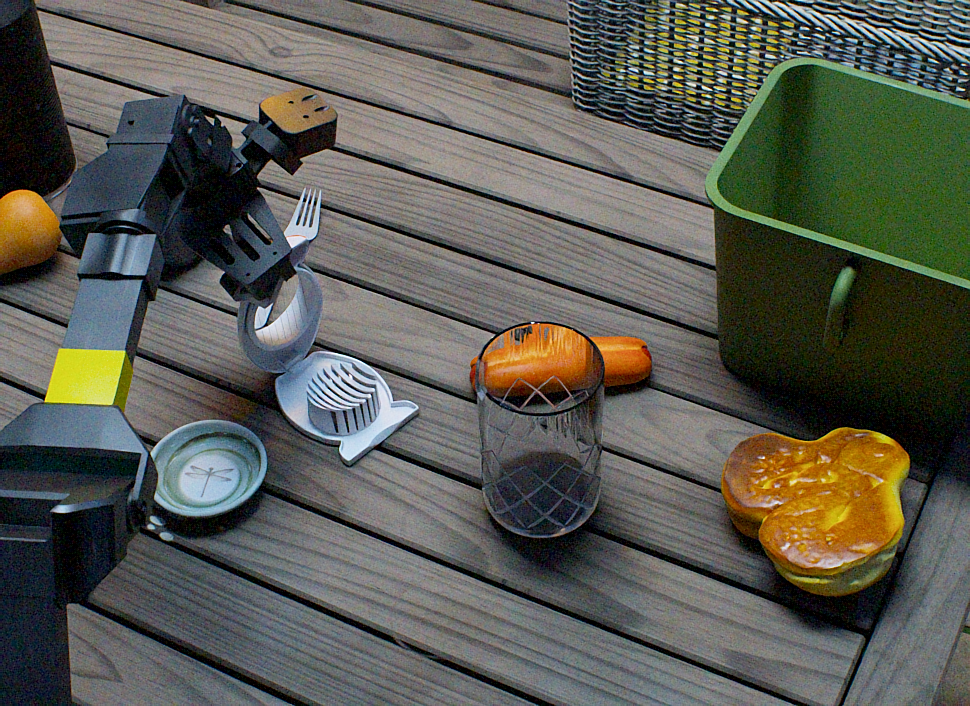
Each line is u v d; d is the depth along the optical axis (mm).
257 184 1141
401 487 1223
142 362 1324
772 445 1185
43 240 1376
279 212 1448
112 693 1101
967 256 1309
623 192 1451
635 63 2010
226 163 1107
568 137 1508
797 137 1311
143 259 976
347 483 1227
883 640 1109
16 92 1379
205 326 1350
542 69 2063
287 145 1127
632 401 1274
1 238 1367
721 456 1232
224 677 1109
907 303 1131
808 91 1282
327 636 1131
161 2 1695
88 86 1596
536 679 1099
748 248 1169
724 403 1271
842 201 1337
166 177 1037
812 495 1138
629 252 1395
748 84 1990
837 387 1237
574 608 1141
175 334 1345
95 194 1008
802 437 1247
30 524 840
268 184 1479
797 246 1143
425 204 1449
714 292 1357
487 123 1527
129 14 1683
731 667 1100
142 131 1034
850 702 1075
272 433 1265
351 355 1327
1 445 896
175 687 1104
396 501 1213
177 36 1650
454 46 2106
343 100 1562
